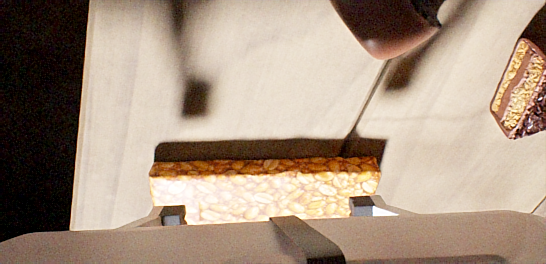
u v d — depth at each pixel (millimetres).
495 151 283
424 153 281
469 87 254
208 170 263
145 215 296
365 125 265
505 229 176
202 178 261
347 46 233
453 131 272
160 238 184
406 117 263
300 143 270
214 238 182
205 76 238
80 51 1115
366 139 271
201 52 230
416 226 183
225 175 262
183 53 230
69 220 1458
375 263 161
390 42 207
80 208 289
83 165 268
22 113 1209
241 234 184
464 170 291
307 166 268
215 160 269
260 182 266
